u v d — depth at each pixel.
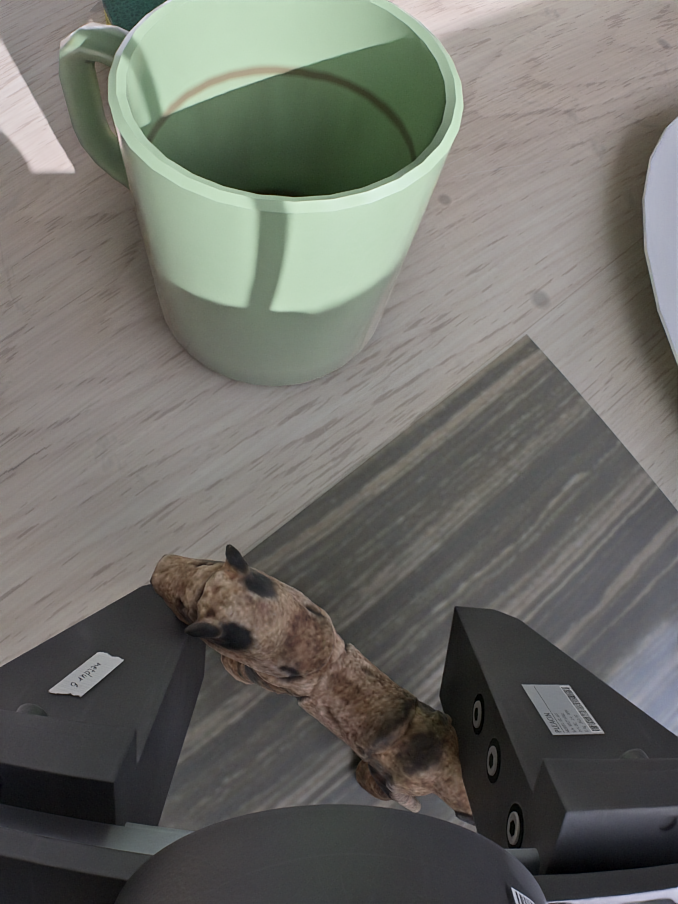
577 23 0.297
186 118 0.186
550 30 0.292
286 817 0.069
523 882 0.069
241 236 0.143
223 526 0.211
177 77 0.169
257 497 0.214
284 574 0.207
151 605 0.151
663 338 0.246
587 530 0.220
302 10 0.164
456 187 0.255
